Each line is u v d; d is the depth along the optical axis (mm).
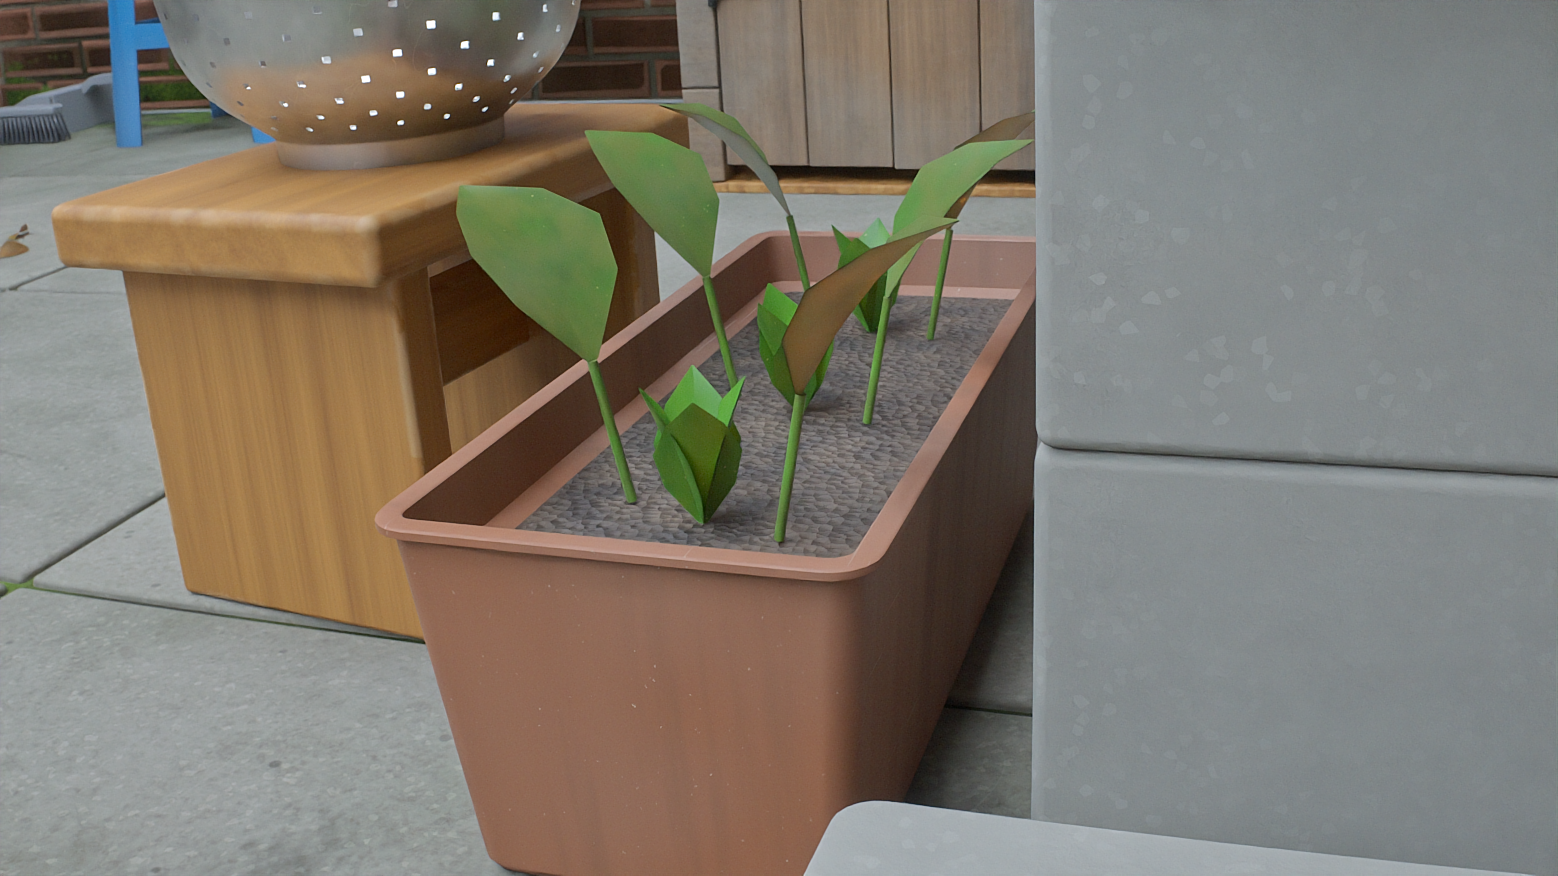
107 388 1254
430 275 1011
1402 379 430
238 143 2463
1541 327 414
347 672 778
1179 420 454
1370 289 424
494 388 1021
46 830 650
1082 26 423
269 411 793
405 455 764
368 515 788
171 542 945
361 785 678
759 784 547
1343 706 471
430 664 782
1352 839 486
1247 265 433
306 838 641
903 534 561
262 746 713
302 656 796
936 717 688
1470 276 415
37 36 2961
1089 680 496
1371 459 441
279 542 824
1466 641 451
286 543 822
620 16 2568
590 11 2582
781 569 498
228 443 815
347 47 736
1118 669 491
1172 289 441
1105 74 426
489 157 813
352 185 763
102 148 2545
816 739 531
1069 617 490
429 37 746
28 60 2984
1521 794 462
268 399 791
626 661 542
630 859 584
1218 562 468
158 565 913
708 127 822
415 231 718
